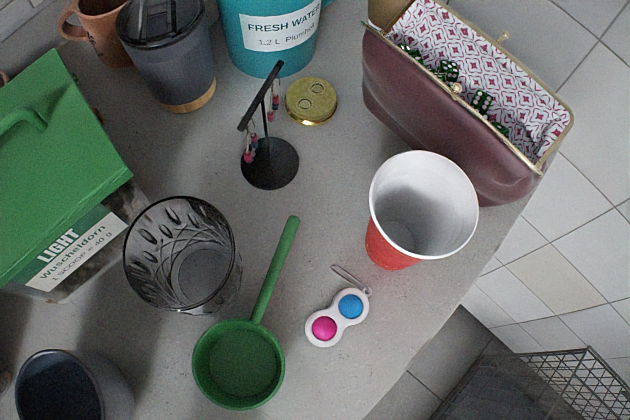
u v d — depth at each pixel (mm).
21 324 314
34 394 243
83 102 260
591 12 341
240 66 421
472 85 377
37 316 319
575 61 404
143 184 376
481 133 285
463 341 1166
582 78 411
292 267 350
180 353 316
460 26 338
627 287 559
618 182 460
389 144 401
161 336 321
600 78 388
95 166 240
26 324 314
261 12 330
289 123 407
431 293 343
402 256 277
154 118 407
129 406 271
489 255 358
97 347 313
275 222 366
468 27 333
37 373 248
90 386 293
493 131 271
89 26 364
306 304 337
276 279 311
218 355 315
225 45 449
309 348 323
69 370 286
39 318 318
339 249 357
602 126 430
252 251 354
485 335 1172
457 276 349
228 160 389
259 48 378
